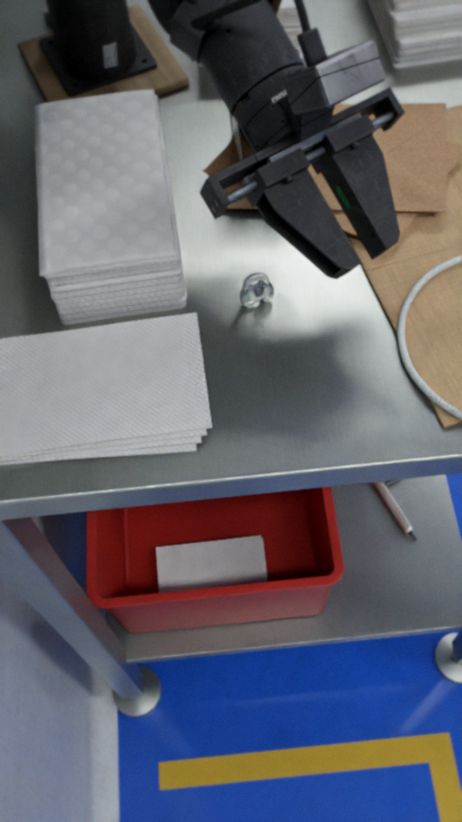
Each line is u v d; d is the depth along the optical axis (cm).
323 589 100.3
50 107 64.9
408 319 60.2
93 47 71.0
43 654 101.3
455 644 124.1
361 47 44.2
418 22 71.5
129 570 117.0
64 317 61.0
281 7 70.5
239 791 122.3
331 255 51.7
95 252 57.1
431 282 61.8
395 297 61.3
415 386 57.7
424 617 112.1
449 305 60.7
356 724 126.2
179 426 55.8
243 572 110.2
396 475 56.5
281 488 56.7
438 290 61.4
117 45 71.9
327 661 131.2
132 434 55.6
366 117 52.7
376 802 120.7
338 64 43.9
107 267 56.9
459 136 69.4
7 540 63.7
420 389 57.6
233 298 62.4
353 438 55.9
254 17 50.5
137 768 124.6
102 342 59.7
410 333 59.6
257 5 50.8
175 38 52.3
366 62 44.5
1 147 72.0
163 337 59.6
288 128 50.7
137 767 124.6
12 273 64.7
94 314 61.3
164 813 121.3
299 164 51.2
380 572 115.6
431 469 56.1
